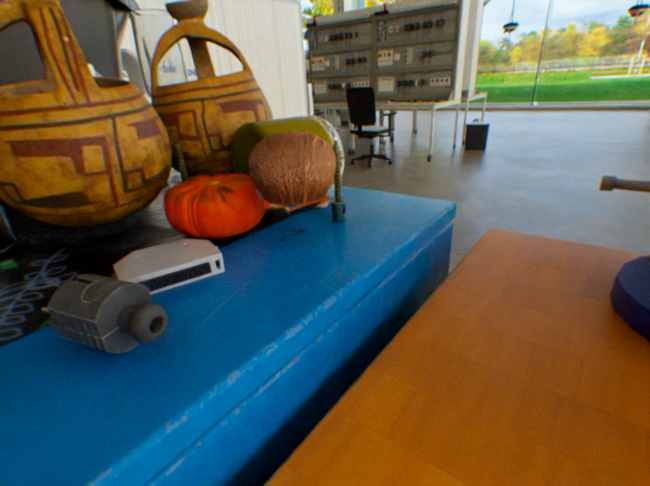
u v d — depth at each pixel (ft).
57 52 0.852
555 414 0.673
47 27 0.852
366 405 0.713
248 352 0.626
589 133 21.261
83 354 0.645
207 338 0.667
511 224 9.558
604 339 0.848
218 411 0.565
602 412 0.672
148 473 0.486
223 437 0.587
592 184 12.322
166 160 1.101
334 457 0.619
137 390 0.561
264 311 0.735
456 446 0.626
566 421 0.659
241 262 0.943
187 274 0.844
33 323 0.737
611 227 9.041
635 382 0.731
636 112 28.531
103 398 0.550
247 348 0.635
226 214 0.983
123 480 0.458
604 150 16.954
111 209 1.005
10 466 0.458
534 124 25.813
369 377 0.779
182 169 1.269
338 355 0.836
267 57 8.092
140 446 0.475
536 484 0.563
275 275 0.870
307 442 0.648
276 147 0.871
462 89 18.057
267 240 1.066
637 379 0.737
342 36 19.730
